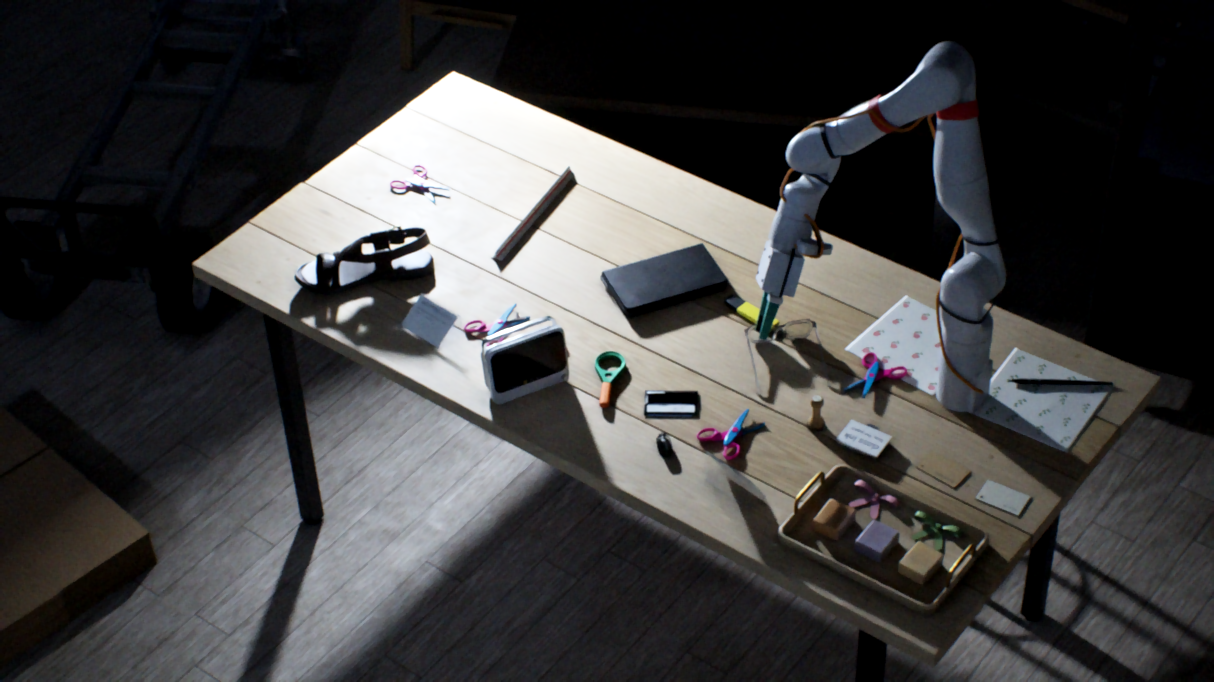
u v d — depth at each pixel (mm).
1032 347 4180
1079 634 4587
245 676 4568
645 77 5417
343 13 6482
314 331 4291
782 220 3888
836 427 4029
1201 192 4638
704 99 5338
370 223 4531
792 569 3766
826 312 4275
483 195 4592
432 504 4932
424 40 6360
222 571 4796
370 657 4597
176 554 4839
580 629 4639
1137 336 5002
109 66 6306
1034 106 5977
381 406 5183
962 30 5533
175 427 5149
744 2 5661
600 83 5403
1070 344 4183
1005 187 5751
